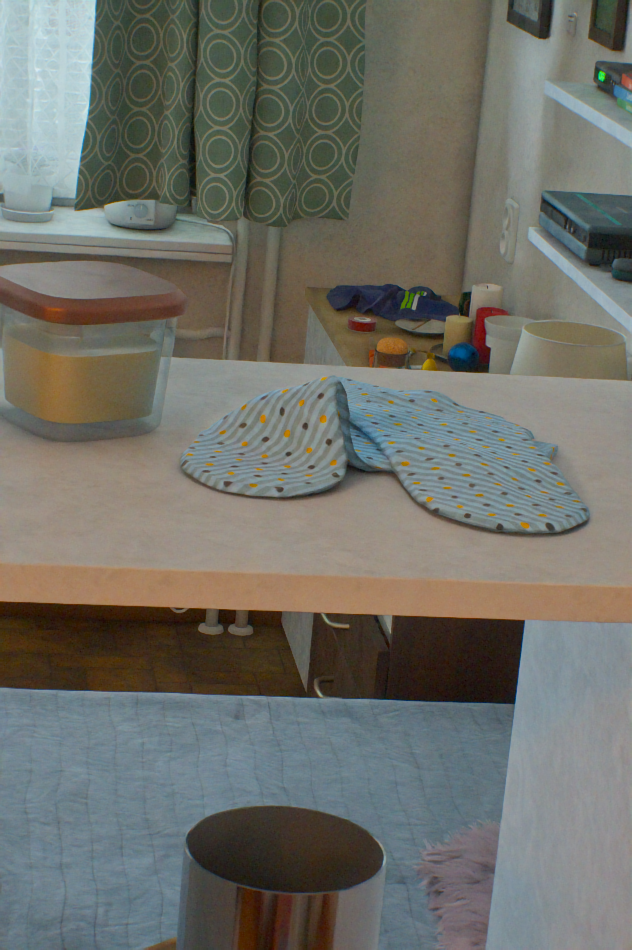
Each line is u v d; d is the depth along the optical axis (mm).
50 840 2993
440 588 946
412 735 3421
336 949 1085
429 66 5008
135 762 3246
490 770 3326
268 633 5262
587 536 1015
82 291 1071
